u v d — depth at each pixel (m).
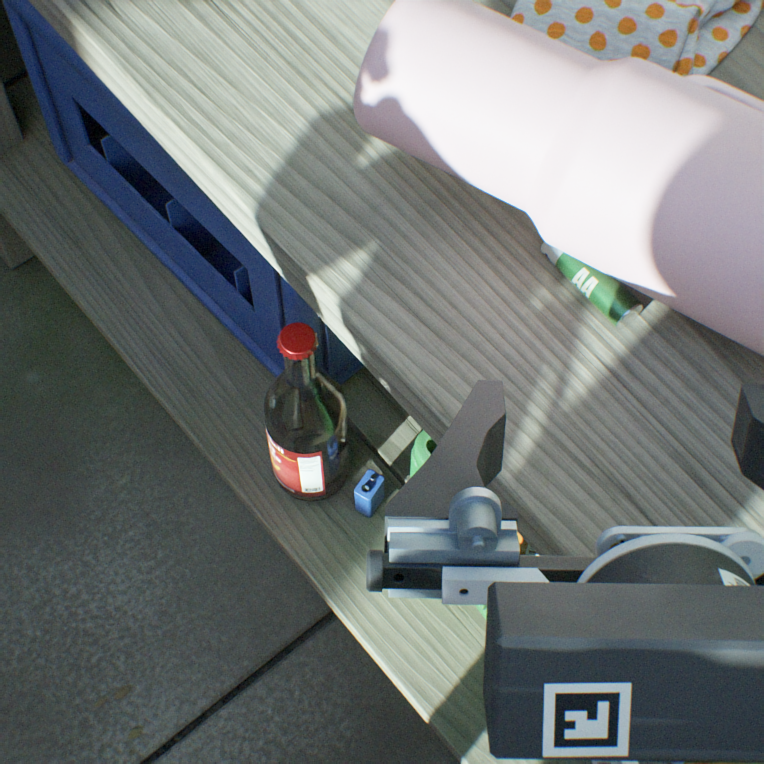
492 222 0.610
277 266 0.628
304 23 0.659
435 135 0.552
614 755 0.294
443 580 0.422
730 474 0.557
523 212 0.612
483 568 0.426
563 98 0.534
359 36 0.655
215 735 1.366
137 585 1.434
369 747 1.361
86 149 1.343
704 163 0.516
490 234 0.607
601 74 0.537
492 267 0.599
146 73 0.646
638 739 0.293
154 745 1.363
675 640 0.286
